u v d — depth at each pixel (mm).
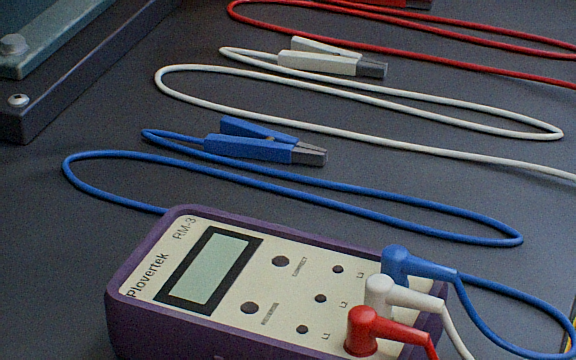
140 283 459
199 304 447
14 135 600
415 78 664
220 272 463
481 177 579
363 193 565
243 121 605
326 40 698
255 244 479
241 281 460
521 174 582
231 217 491
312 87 649
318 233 540
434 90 653
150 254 474
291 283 459
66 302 496
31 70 626
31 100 603
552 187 572
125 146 602
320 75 659
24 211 552
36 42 635
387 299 433
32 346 472
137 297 451
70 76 630
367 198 564
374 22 724
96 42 658
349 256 474
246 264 469
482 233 540
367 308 421
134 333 449
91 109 633
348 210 552
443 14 735
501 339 456
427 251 529
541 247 531
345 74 666
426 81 661
